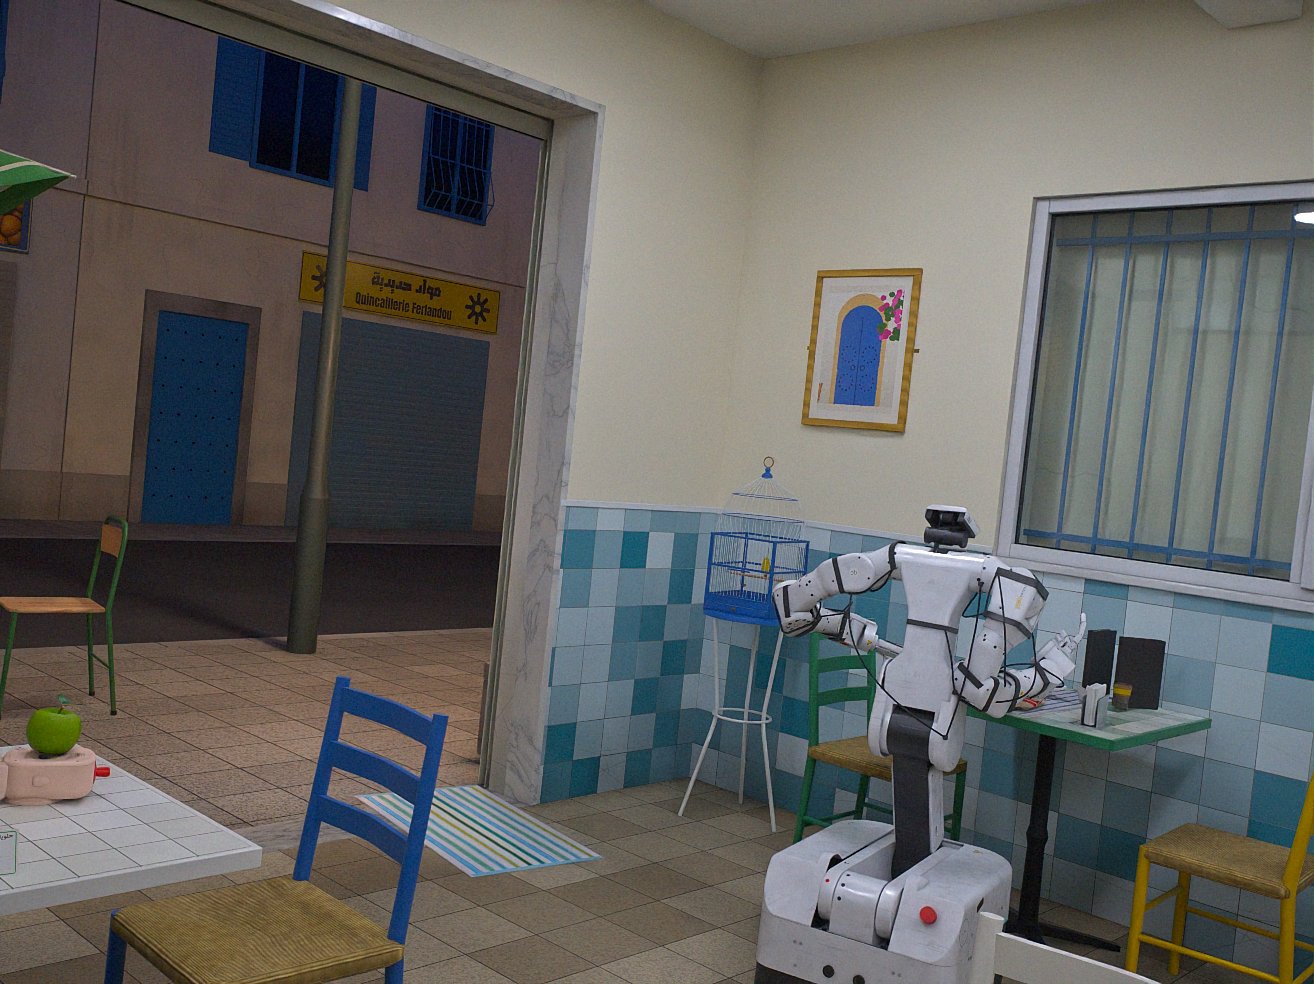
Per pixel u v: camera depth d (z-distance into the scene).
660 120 4.958
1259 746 3.909
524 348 4.981
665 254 5.052
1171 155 4.170
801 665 5.095
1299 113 3.909
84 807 2.019
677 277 5.115
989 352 4.586
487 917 3.679
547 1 4.496
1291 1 3.843
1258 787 3.906
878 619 4.858
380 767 2.496
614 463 4.964
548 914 3.749
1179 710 4.077
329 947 2.284
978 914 3.172
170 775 4.744
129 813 2.011
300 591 7.326
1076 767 4.301
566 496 4.792
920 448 4.764
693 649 5.416
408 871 2.344
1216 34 4.089
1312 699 3.813
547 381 4.848
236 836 1.955
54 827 1.915
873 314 4.916
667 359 5.121
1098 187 4.334
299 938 2.322
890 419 4.844
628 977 3.366
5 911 1.655
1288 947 3.259
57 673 6.230
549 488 4.815
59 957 3.151
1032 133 4.509
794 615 3.661
